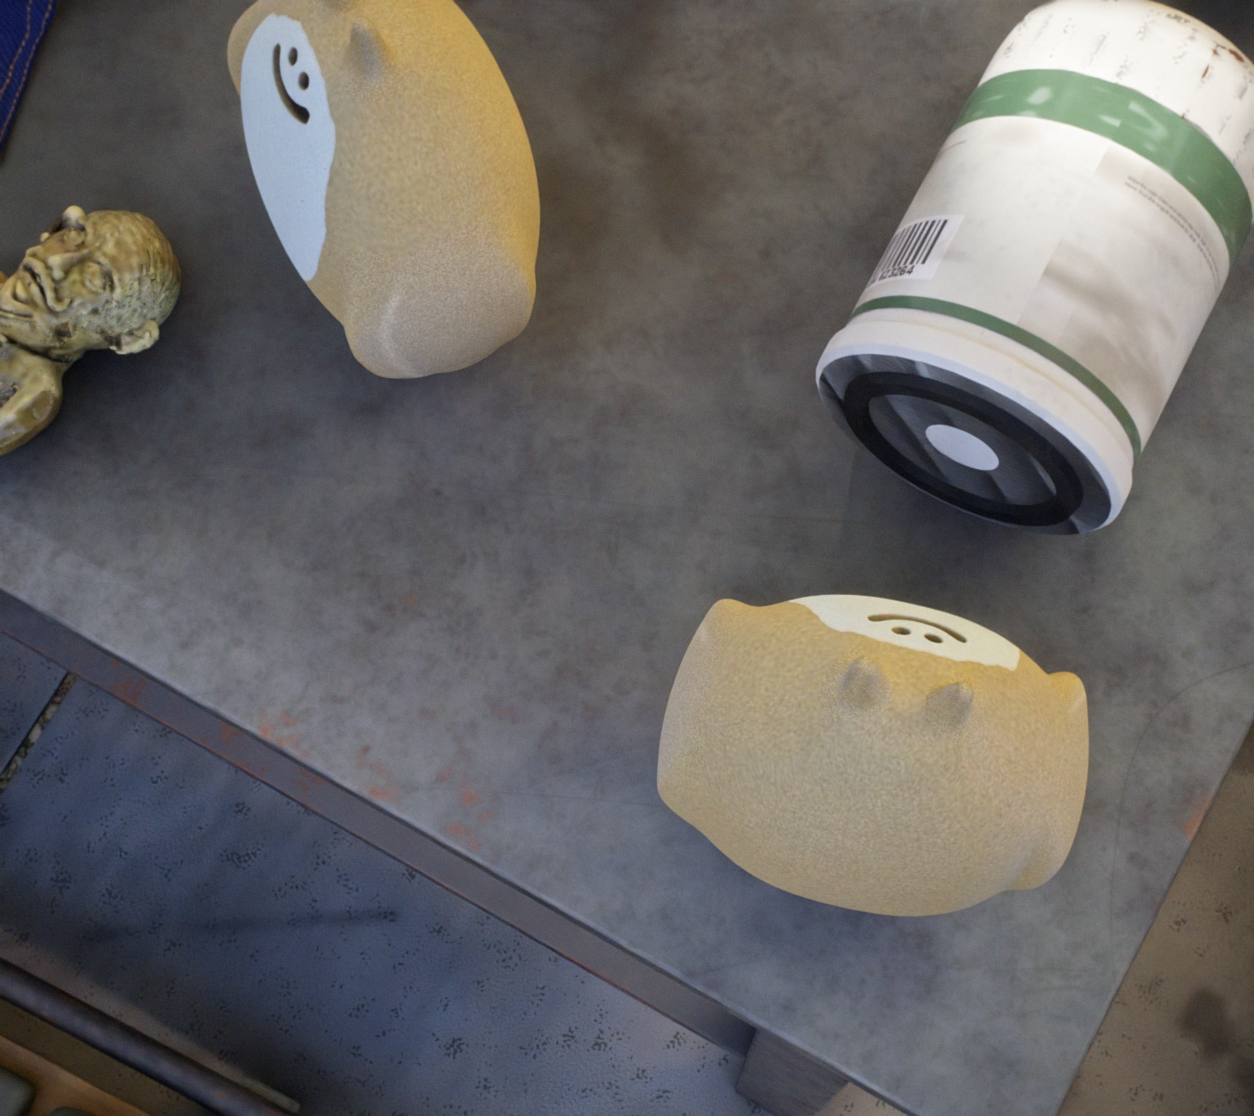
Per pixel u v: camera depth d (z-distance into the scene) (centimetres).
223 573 66.1
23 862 148.6
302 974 146.0
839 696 51.2
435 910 147.0
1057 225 58.8
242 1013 145.4
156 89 70.8
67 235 66.1
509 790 64.0
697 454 66.8
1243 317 67.7
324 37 56.6
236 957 146.5
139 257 65.5
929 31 70.8
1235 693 64.3
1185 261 59.8
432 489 66.7
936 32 70.8
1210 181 60.2
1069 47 61.2
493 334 62.9
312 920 147.0
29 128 70.5
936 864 53.3
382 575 66.0
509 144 59.3
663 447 66.9
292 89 57.3
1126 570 65.5
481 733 64.5
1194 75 60.3
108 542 66.5
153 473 67.1
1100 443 58.2
